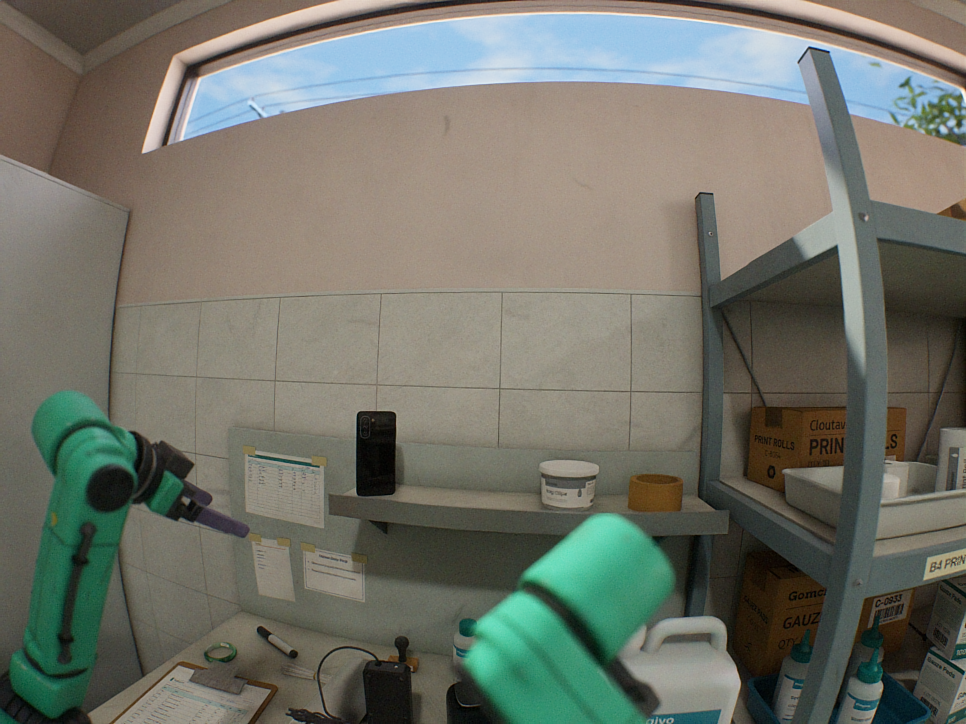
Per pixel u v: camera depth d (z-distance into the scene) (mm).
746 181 759
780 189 748
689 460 728
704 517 567
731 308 750
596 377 776
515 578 754
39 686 172
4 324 597
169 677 528
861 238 310
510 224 813
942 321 679
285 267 869
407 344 823
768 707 437
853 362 323
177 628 866
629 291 776
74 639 205
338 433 831
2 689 157
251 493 829
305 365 848
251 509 827
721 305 690
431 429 808
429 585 773
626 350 772
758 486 630
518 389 793
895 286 517
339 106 881
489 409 797
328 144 876
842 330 717
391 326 829
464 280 817
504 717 150
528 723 146
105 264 884
